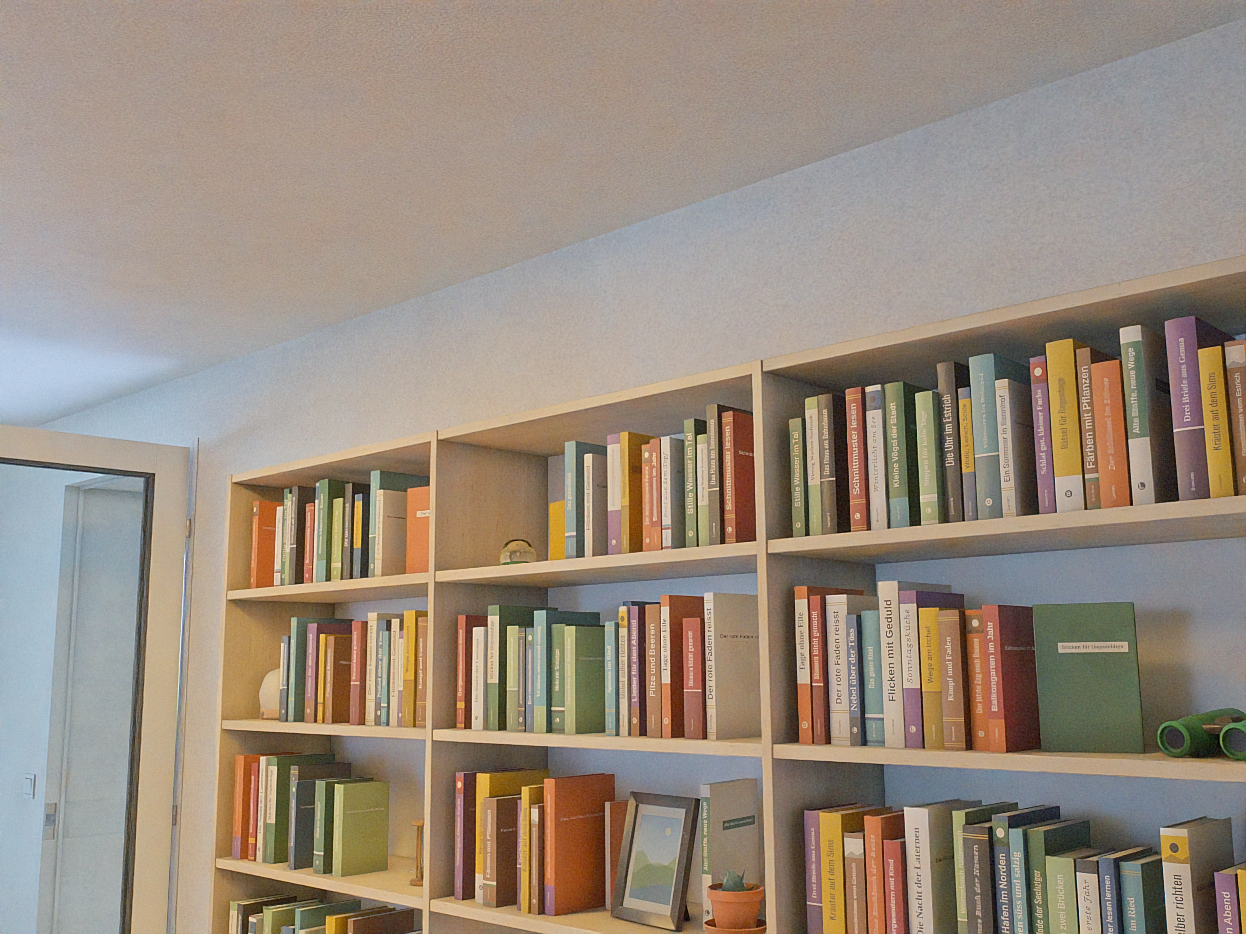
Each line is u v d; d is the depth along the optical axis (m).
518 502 2.595
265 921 2.722
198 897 3.505
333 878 2.560
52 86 1.974
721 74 1.955
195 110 2.064
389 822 2.909
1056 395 1.625
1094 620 1.610
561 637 2.205
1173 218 1.833
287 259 2.816
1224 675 1.690
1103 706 1.591
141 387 4.069
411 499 2.593
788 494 1.929
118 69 1.920
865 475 1.805
